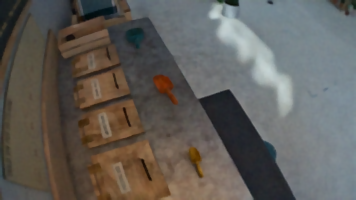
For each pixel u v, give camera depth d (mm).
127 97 981
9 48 533
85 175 752
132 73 1068
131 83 1030
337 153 1629
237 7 2688
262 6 3178
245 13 2986
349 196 1318
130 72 1072
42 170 557
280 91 2093
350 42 2791
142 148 815
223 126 1859
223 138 1789
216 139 858
